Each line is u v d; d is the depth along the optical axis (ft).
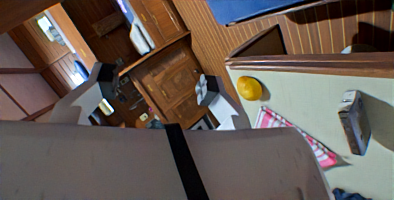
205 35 5.309
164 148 0.189
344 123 0.538
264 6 1.461
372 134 0.594
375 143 0.601
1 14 1.044
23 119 2.885
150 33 5.108
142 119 7.722
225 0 1.813
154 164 0.173
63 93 5.641
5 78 3.087
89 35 5.829
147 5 4.836
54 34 3.907
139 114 7.691
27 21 4.417
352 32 1.875
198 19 4.976
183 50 6.428
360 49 1.890
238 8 1.750
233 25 2.256
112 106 6.917
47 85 5.133
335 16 1.944
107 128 0.178
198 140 0.214
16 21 1.261
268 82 1.060
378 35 1.612
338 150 0.839
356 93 0.544
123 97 6.873
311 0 1.228
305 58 0.731
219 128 0.333
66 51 5.373
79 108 0.195
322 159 0.920
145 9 4.832
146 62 5.723
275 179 0.218
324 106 0.768
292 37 2.835
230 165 0.207
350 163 0.804
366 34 1.731
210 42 5.364
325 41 2.321
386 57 0.425
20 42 4.420
